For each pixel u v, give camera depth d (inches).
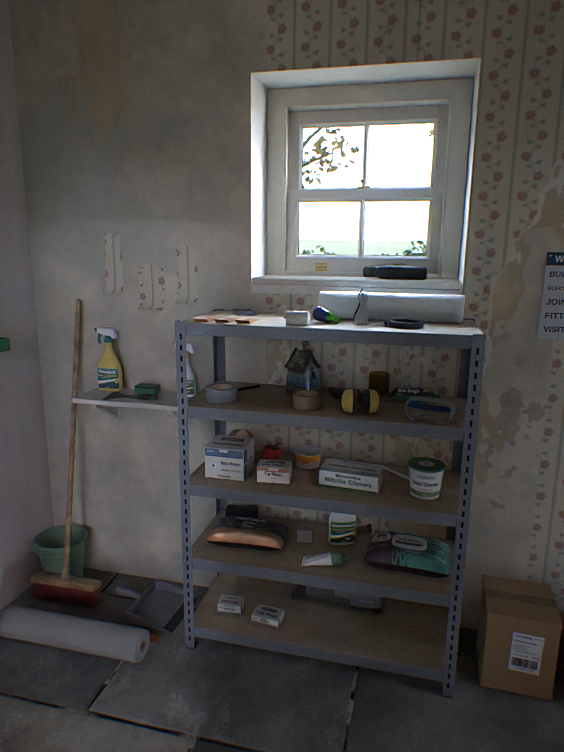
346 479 78.04
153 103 85.22
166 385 94.84
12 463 94.65
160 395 91.95
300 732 71.27
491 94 74.20
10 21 87.88
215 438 84.82
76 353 94.81
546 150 74.05
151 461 98.72
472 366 66.85
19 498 96.91
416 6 74.13
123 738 70.19
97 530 104.71
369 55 76.71
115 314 94.31
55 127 89.82
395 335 68.35
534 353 79.75
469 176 80.11
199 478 81.84
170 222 88.58
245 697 76.72
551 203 75.23
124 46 84.45
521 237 76.98
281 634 83.39
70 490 95.49
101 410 92.90
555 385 79.98
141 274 91.58
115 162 88.65
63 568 98.41
